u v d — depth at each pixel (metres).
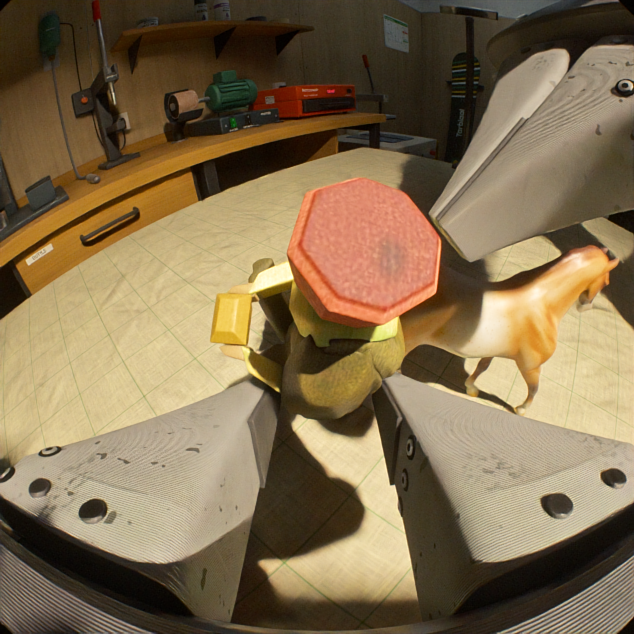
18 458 0.189
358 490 0.189
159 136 1.071
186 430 0.052
